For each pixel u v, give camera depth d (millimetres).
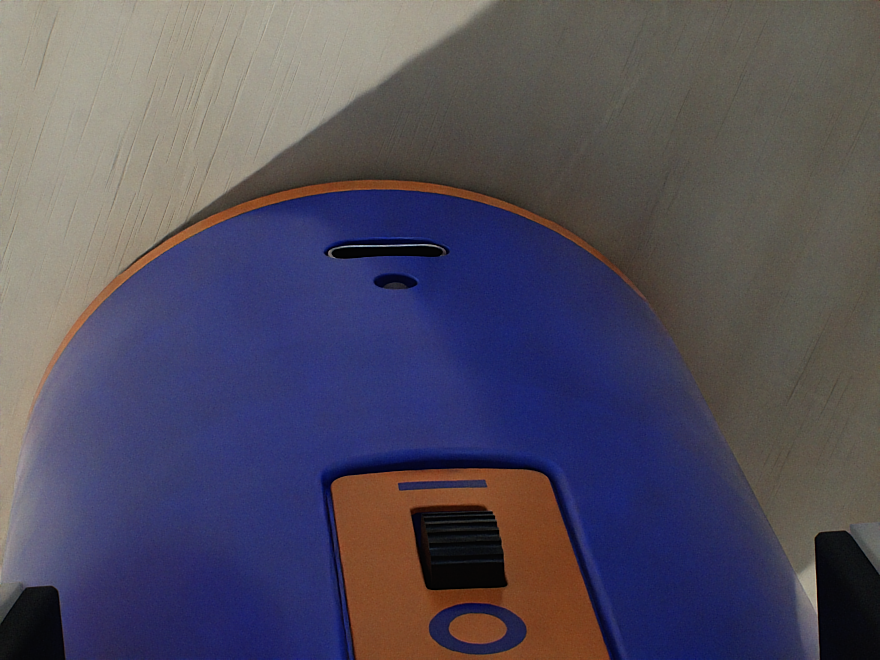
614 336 158
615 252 181
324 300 152
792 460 191
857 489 193
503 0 171
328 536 123
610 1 172
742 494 148
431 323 148
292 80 171
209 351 150
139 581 127
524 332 150
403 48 171
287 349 146
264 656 113
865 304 186
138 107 171
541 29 172
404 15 170
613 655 113
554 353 148
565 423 137
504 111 174
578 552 122
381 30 170
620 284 175
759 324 185
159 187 174
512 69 173
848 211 182
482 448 131
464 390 139
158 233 175
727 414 189
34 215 173
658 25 173
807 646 127
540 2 171
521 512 126
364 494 127
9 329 177
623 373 151
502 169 176
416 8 170
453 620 114
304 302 153
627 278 181
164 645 119
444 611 115
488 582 118
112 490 141
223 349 150
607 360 152
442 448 131
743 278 183
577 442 135
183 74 170
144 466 140
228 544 125
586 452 134
